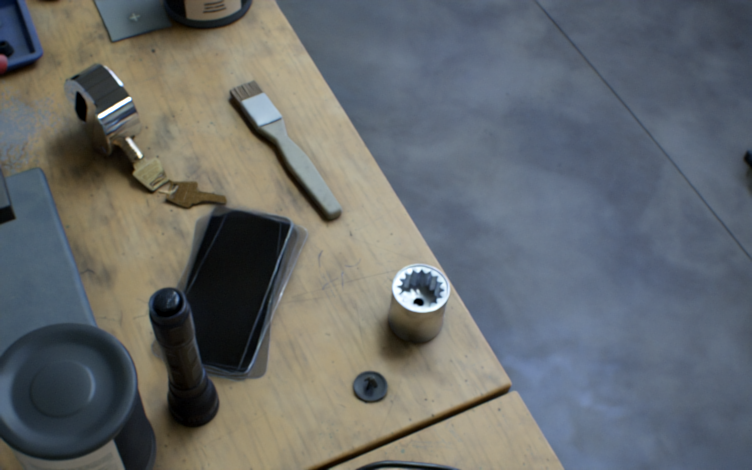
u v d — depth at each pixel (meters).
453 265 1.832
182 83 0.832
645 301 1.802
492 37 2.208
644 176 1.982
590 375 1.706
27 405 0.516
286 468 0.633
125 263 0.721
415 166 1.970
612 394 1.686
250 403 0.659
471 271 1.825
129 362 0.533
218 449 0.638
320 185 0.758
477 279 1.815
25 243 0.694
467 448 0.646
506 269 1.831
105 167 0.774
